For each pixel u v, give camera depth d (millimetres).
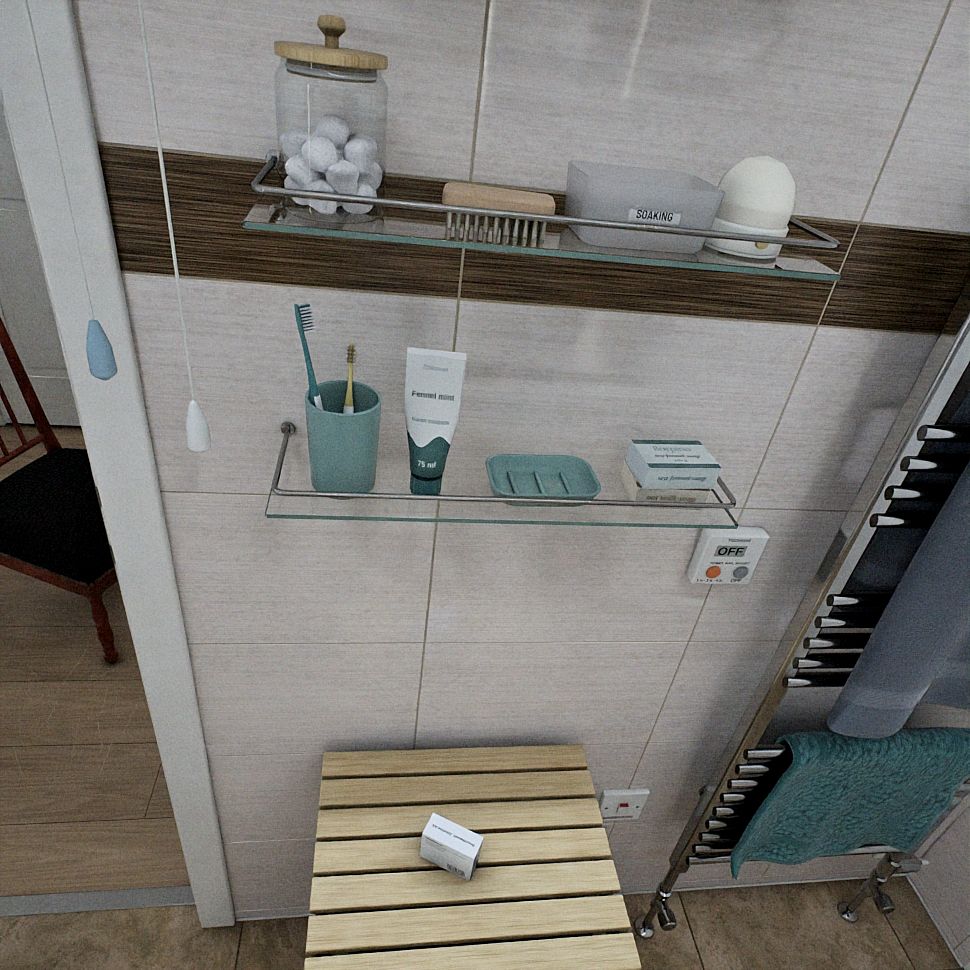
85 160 571
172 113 571
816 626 904
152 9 531
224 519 806
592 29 571
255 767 1079
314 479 681
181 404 718
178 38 543
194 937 1308
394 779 1010
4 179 2204
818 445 844
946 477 803
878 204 682
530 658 1007
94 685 1745
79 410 695
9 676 1738
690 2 568
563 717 1096
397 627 939
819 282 722
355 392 687
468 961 825
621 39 578
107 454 725
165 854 1426
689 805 1296
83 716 1669
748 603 993
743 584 969
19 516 1674
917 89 626
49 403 2643
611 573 927
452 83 581
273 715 1014
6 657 1785
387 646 958
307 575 869
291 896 1319
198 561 837
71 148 565
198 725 987
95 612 1693
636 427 798
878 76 616
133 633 872
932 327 768
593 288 697
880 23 593
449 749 1063
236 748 1047
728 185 576
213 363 697
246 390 717
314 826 1192
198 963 1274
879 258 714
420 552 869
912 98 630
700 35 582
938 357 705
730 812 1146
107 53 544
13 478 1805
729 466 847
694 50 588
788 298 728
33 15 514
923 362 793
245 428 742
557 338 724
